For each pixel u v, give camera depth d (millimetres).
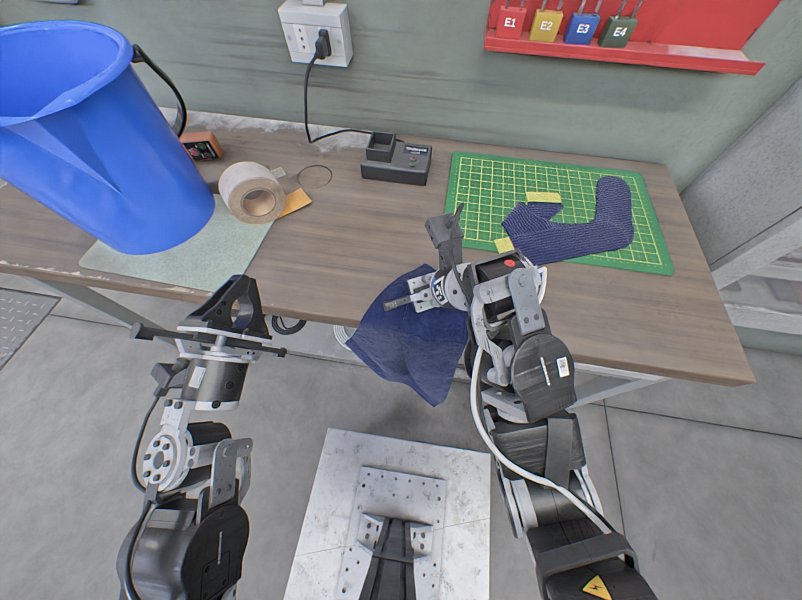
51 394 1281
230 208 533
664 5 497
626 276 555
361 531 683
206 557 257
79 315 1467
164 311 1486
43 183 400
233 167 526
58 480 1127
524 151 737
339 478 748
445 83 655
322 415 1258
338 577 656
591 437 1234
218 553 267
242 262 552
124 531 1056
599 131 691
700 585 1012
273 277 540
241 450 315
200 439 290
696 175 745
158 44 680
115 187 438
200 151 675
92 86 357
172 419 284
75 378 1316
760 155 602
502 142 751
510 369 244
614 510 1112
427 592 639
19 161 369
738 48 528
